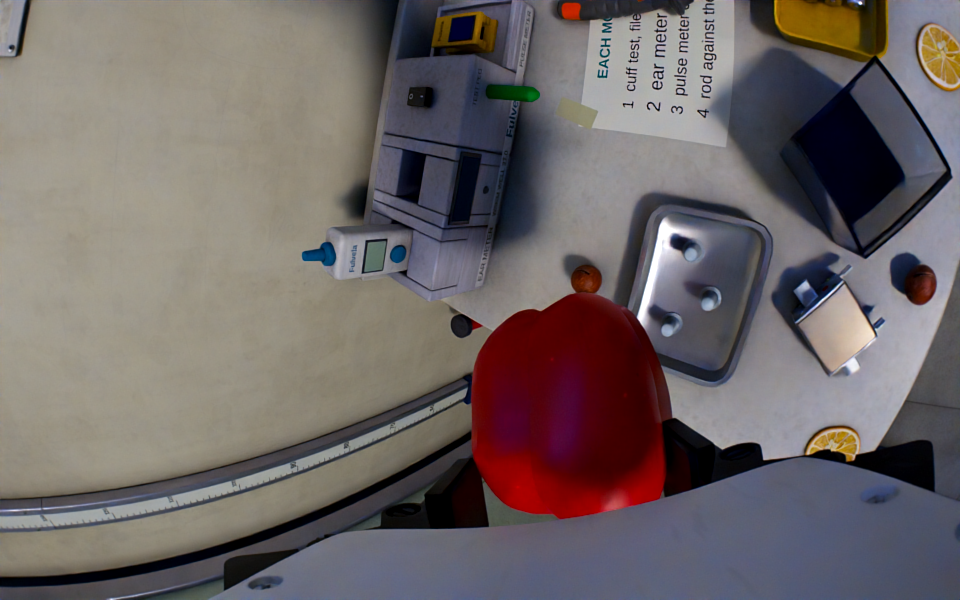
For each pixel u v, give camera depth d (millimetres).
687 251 225
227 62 322
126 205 289
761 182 201
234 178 360
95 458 285
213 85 320
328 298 479
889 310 119
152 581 300
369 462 635
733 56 208
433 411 689
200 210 342
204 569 365
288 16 349
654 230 253
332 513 564
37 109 209
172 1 267
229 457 422
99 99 249
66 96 226
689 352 235
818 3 147
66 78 222
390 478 701
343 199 458
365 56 424
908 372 97
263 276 409
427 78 335
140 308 315
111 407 300
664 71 252
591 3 274
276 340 439
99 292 282
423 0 413
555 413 95
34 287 232
